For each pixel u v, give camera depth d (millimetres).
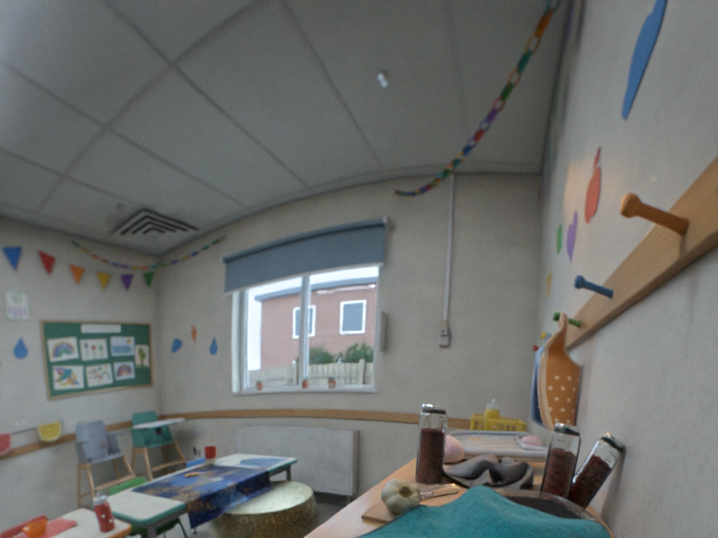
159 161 940
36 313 1333
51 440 1771
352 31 447
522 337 1740
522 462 511
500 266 1574
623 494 394
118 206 1196
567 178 626
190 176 1142
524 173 1199
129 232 1541
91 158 751
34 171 673
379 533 340
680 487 247
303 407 2419
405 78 646
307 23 409
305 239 1762
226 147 975
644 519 322
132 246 1787
